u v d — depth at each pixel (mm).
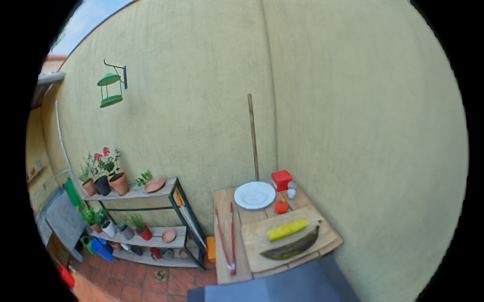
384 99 193
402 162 169
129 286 524
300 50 459
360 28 160
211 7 544
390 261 140
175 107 785
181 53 655
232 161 1009
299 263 348
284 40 543
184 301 589
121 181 703
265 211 613
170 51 629
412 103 115
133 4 314
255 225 521
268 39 708
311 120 540
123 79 602
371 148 268
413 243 87
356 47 210
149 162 877
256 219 572
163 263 823
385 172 224
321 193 541
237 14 604
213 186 1059
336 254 411
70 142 551
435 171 69
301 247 355
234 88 819
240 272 348
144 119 758
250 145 990
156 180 902
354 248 313
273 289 195
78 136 585
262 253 381
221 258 403
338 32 238
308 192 657
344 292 146
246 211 625
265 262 363
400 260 105
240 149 986
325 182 507
